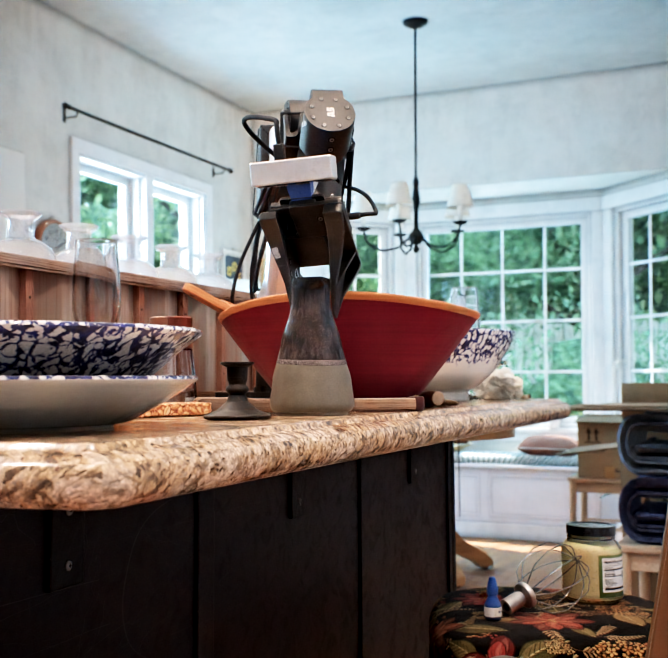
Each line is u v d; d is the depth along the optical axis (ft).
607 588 5.301
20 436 2.493
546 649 4.608
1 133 15.907
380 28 17.998
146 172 19.424
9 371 2.487
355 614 5.523
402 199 16.564
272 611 4.615
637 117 20.412
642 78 20.404
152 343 2.638
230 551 4.268
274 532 4.646
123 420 2.805
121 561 3.560
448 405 5.106
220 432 2.657
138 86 19.340
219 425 2.973
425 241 17.395
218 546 4.176
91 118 17.983
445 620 5.046
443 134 21.854
